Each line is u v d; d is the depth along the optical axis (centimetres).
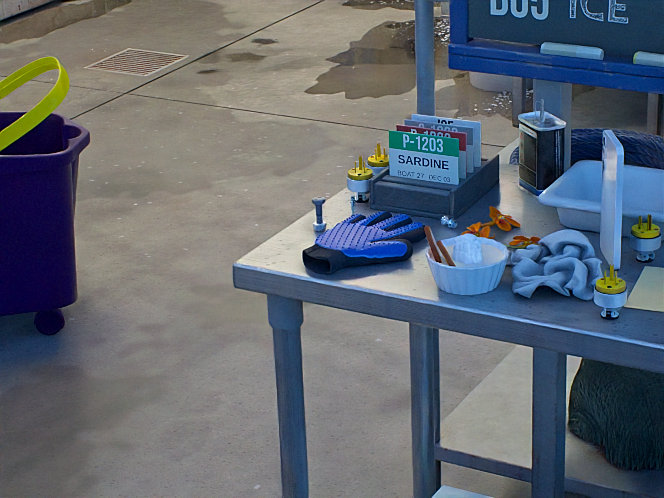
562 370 264.9
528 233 221.1
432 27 275.3
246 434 352.7
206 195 488.2
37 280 393.7
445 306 201.3
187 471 339.1
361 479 333.5
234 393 370.4
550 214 227.1
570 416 308.7
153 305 416.5
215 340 396.2
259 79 596.5
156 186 497.0
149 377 379.4
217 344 394.1
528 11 239.8
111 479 337.3
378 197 230.1
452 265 201.5
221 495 329.8
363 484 331.6
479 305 200.4
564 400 268.2
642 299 199.5
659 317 195.3
